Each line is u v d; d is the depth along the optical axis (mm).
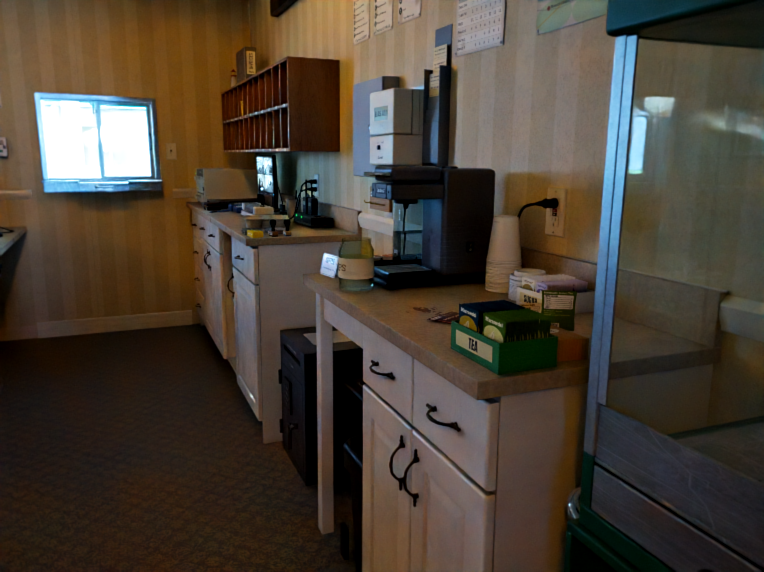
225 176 4227
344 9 2756
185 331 4527
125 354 3998
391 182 1671
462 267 1658
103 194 4337
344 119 2852
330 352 1830
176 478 2473
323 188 3205
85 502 2304
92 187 4156
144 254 4508
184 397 3295
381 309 1394
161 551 2022
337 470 2461
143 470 2535
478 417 1013
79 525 2163
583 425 1063
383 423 1394
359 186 2736
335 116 2898
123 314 4529
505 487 1023
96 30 4145
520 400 1002
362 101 2457
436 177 1584
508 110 1685
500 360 977
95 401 3238
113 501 2310
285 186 3903
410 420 1260
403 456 1304
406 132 2081
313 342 2467
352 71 2719
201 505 2284
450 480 1118
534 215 1612
